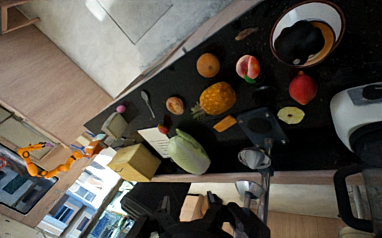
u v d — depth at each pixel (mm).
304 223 2858
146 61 1897
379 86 416
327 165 621
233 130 795
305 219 2888
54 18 1957
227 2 1239
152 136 1109
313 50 352
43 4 1875
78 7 1736
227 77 615
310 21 359
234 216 195
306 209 2818
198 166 898
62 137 2068
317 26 365
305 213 2920
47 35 2196
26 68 1983
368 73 452
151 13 1502
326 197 2399
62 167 3165
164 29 1560
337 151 634
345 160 597
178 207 1854
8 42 1925
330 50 382
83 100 2333
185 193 1989
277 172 713
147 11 1503
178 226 170
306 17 413
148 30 1655
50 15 1948
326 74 491
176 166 1214
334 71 478
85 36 1973
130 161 1156
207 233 134
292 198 2743
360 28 398
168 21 1495
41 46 2138
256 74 527
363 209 1553
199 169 908
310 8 398
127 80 2234
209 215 187
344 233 1447
